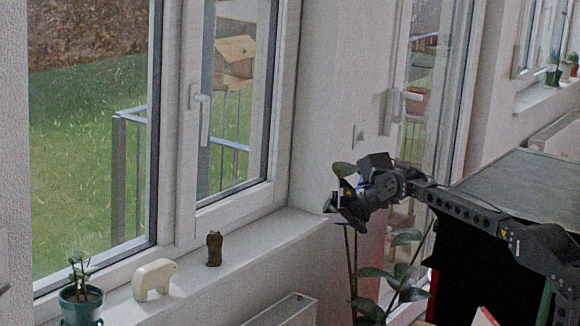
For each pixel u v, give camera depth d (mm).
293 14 2573
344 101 2731
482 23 3851
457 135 3984
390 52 2937
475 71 3915
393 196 1875
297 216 2756
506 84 4123
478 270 2885
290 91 2660
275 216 2742
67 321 1928
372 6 2745
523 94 4734
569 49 5461
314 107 2700
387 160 1953
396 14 2909
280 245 2530
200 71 2250
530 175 3179
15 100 1598
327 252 2876
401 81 3070
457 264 2925
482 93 3992
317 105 2693
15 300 1714
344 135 2785
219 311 2382
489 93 3973
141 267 2131
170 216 2317
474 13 3807
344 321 3128
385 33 2870
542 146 4525
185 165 2289
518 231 1566
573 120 5020
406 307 3858
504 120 4228
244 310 2498
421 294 2718
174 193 2309
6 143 1604
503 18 3866
